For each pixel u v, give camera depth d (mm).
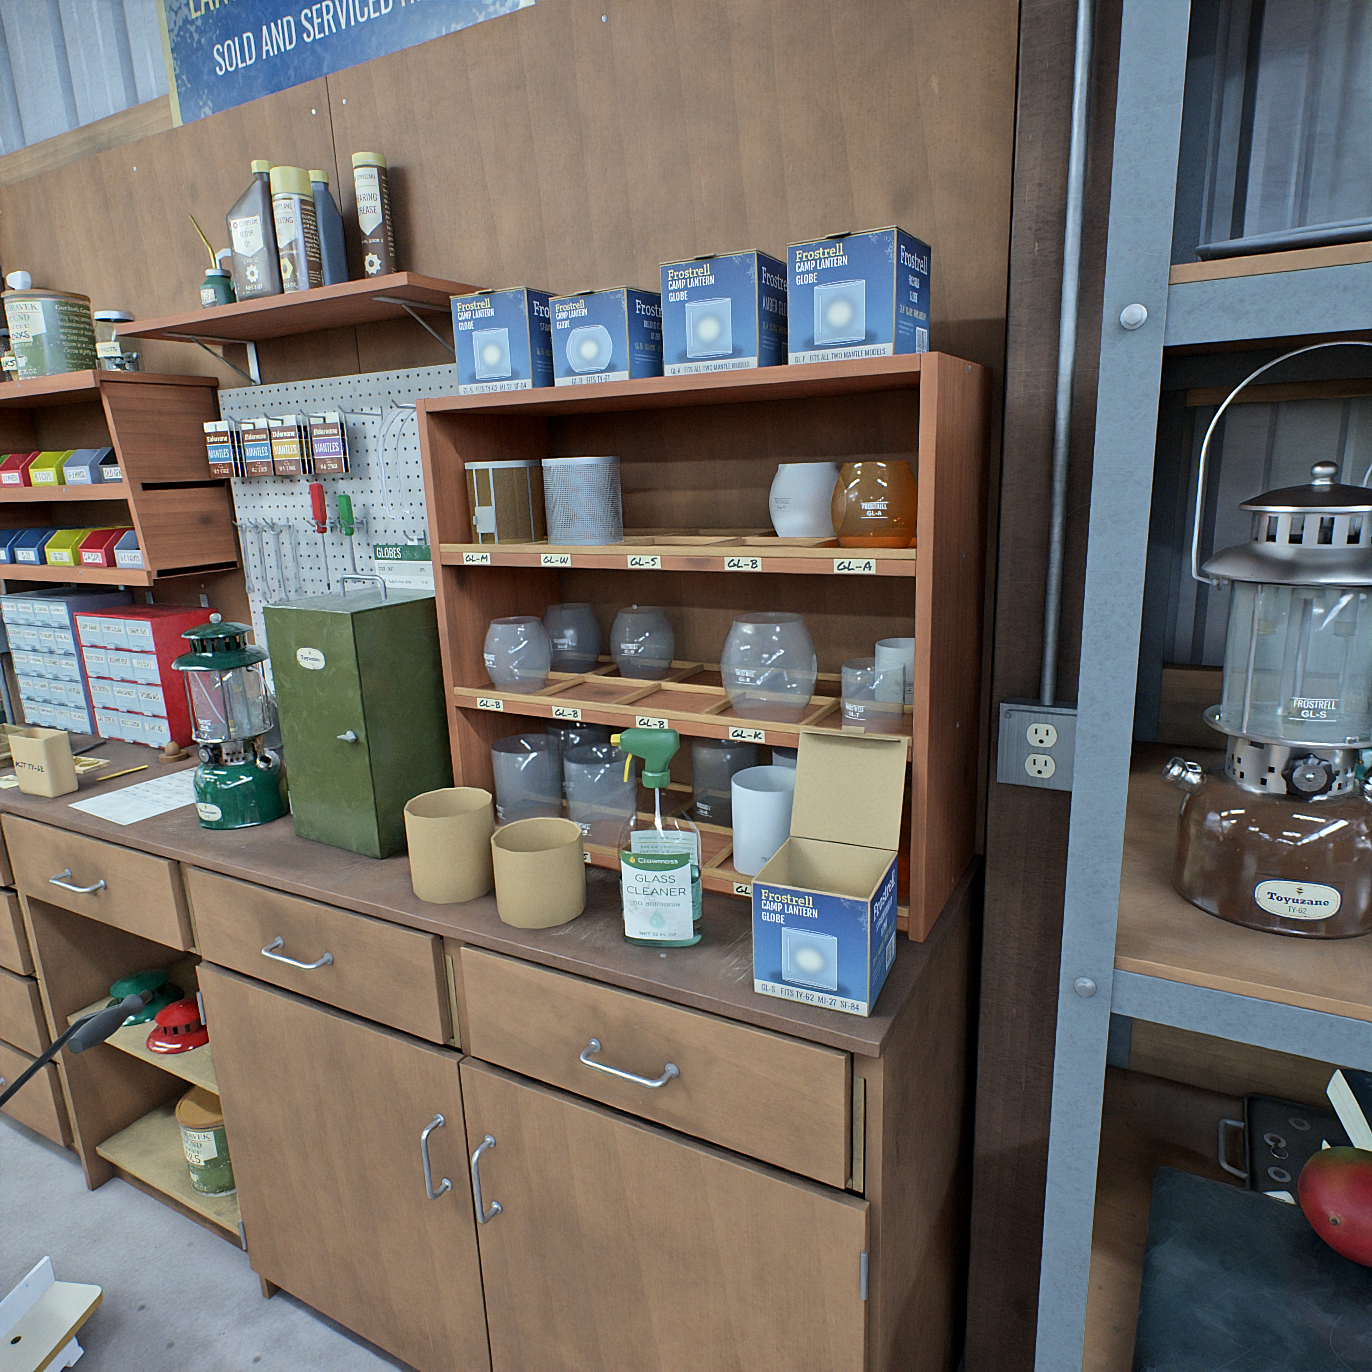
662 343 1268
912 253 1067
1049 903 1213
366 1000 1351
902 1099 1055
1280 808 735
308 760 1489
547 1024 1176
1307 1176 949
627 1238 1191
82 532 2061
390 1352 1537
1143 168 596
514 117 1480
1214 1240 970
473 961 1217
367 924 1310
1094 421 1061
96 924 1990
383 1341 1540
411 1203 1410
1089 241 1024
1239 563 725
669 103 1351
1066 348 1033
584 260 1476
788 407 1367
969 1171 1498
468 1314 1403
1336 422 1095
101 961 2005
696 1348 1175
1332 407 1094
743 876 1245
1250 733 749
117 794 1800
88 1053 1997
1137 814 994
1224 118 1097
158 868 1552
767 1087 1026
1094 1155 764
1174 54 575
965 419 1103
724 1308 1134
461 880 1289
